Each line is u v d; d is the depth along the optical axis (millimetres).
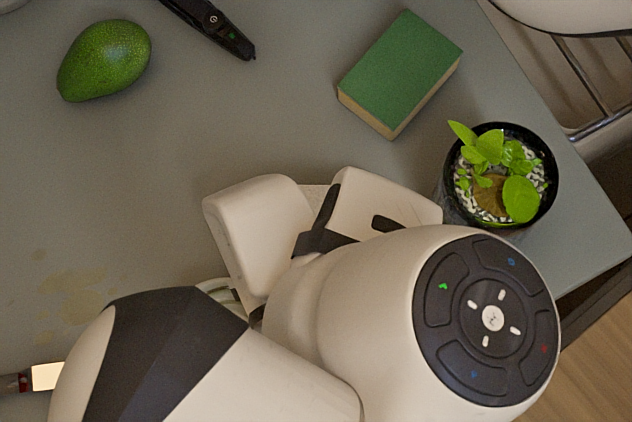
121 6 891
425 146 854
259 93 869
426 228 436
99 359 401
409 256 414
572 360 974
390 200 565
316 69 873
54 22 889
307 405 415
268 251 591
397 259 419
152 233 839
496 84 867
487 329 402
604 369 971
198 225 840
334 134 858
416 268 404
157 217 842
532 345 408
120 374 389
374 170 849
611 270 1746
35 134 862
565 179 845
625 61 1501
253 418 400
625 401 963
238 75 873
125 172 853
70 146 859
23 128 864
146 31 885
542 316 414
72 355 421
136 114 866
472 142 696
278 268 591
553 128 856
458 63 872
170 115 865
